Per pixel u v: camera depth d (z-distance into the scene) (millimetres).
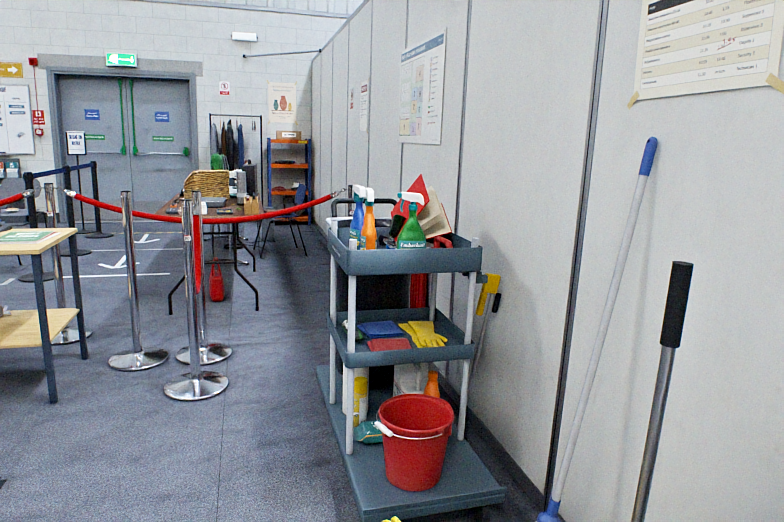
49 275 4685
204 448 2236
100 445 2216
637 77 1383
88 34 7131
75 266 2926
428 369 2424
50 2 6920
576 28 1640
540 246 1889
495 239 2233
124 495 1913
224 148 7456
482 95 2313
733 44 1096
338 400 2364
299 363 3131
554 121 1778
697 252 1218
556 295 1798
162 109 7744
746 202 1089
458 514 1894
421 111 3093
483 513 1806
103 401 2585
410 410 1922
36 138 7247
